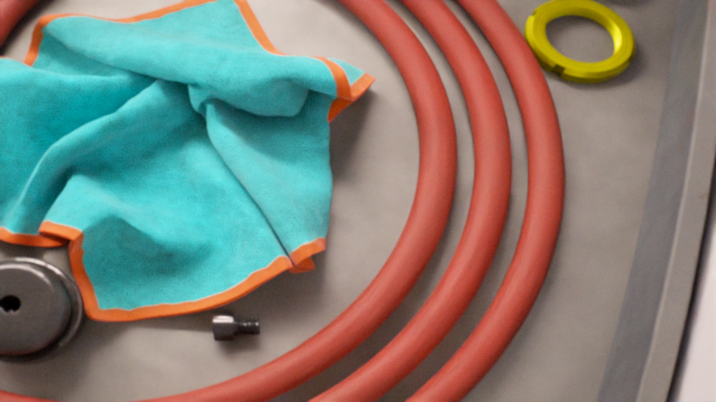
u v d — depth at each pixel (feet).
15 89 1.173
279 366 1.090
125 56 1.212
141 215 1.157
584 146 1.292
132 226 1.121
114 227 1.125
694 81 1.188
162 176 1.230
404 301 1.182
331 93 1.173
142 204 1.198
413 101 1.274
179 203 1.214
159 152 1.244
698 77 1.174
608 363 1.147
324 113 1.255
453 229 1.228
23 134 1.197
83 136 1.158
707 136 1.127
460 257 1.165
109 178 1.219
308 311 1.170
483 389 1.138
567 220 1.242
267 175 1.157
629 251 1.228
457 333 1.168
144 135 1.239
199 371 1.129
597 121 1.311
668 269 1.050
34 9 1.344
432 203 1.188
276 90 1.170
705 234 1.120
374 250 1.210
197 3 1.351
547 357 1.160
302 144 1.223
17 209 1.138
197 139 1.242
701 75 1.169
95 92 1.202
